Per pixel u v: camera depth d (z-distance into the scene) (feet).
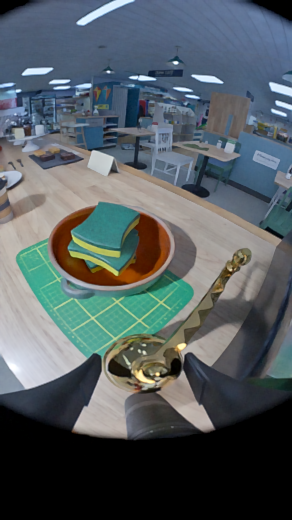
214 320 0.724
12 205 1.409
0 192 1.036
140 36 3.685
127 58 6.825
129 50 5.418
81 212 1.035
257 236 1.336
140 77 12.462
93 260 0.766
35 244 1.060
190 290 0.889
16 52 3.491
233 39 2.626
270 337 0.356
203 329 0.682
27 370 0.375
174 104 12.557
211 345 0.596
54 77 10.943
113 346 0.240
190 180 9.006
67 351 0.528
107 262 0.708
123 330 0.666
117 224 0.772
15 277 0.821
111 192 1.737
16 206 1.403
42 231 1.184
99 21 2.363
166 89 19.255
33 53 4.215
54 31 2.567
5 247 0.994
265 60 3.341
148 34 3.461
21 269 0.872
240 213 6.751
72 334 0.608
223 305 0.803
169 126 9.556
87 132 10.691
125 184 1.908
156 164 10.586
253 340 0.420
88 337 0.610
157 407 0.206
